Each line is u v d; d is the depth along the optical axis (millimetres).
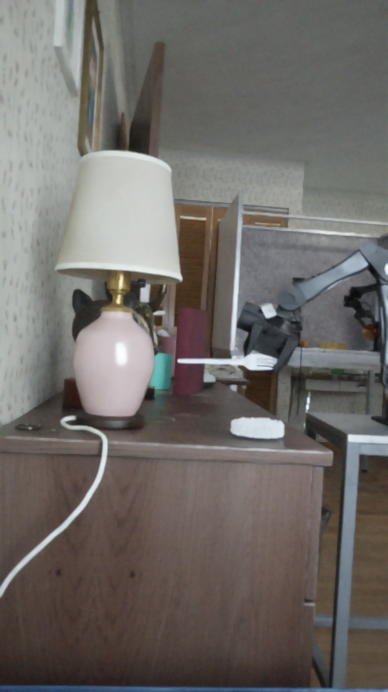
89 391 831
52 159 1087
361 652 1736
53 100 1061
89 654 749
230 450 754
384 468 4510
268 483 767
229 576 764
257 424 825
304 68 2911
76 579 747
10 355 848
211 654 763
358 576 2319
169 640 758
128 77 3067
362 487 3837
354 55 2753
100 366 813
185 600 759
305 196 5102
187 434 829
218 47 2756
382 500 3532
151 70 2108
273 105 3383
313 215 5111
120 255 782
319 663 1303
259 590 767
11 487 738
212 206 4380
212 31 2617
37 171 959
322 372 4468
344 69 2896
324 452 765
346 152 4110
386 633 1863
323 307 4328
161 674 757
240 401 1348
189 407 1164
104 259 780
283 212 4434
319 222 5116
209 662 763
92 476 747
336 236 4330
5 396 833
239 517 764
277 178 4370
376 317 4348
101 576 749
